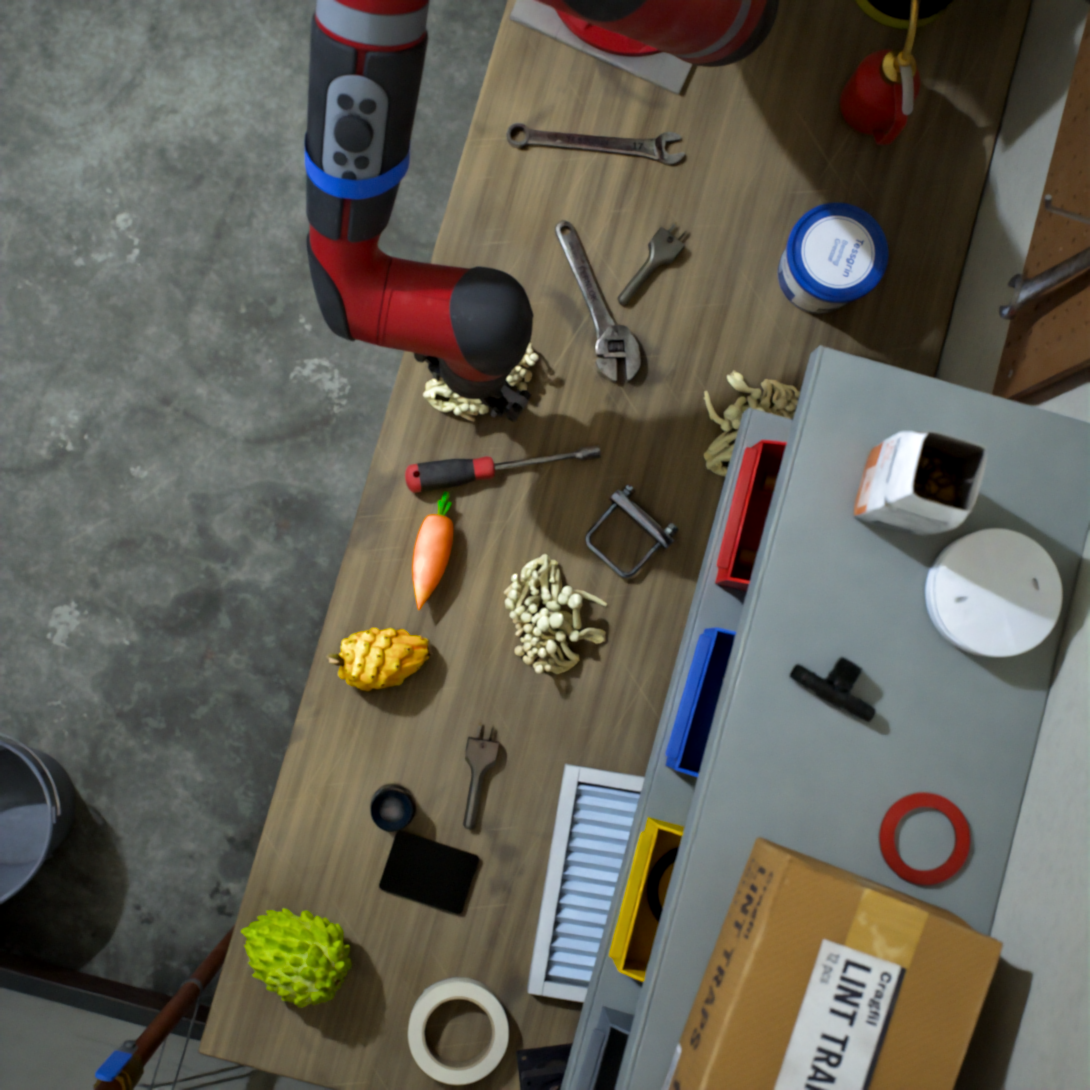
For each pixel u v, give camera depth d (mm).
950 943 955
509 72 1641
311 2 2543
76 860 2397
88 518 2446
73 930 2387
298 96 2527
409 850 1554
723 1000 967
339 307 1244
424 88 2540
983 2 1677
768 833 1064
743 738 1069
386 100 1096
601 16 999
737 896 1042
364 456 2479
